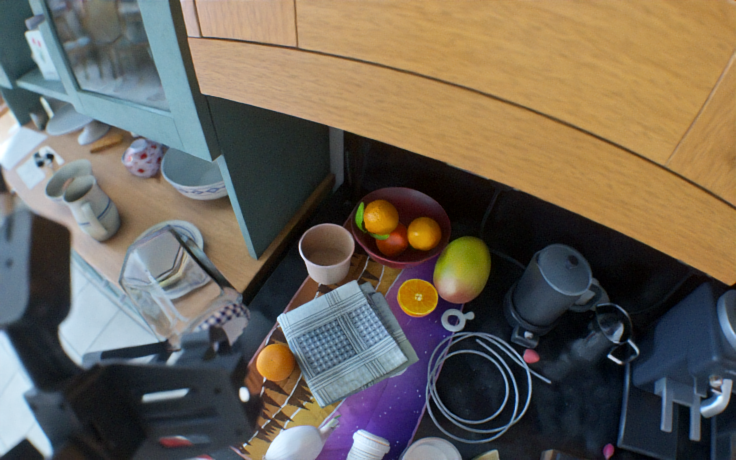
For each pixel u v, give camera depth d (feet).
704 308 1.193
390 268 2.159
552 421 1.551
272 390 1.640
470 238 1.900
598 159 0.638
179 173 2.510
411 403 1.632
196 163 2.650
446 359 1.792
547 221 2.045
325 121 0.922
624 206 0.676
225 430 0.451
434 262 2.201
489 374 1.736
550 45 0.532
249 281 2.074
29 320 0.295
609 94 0.536
